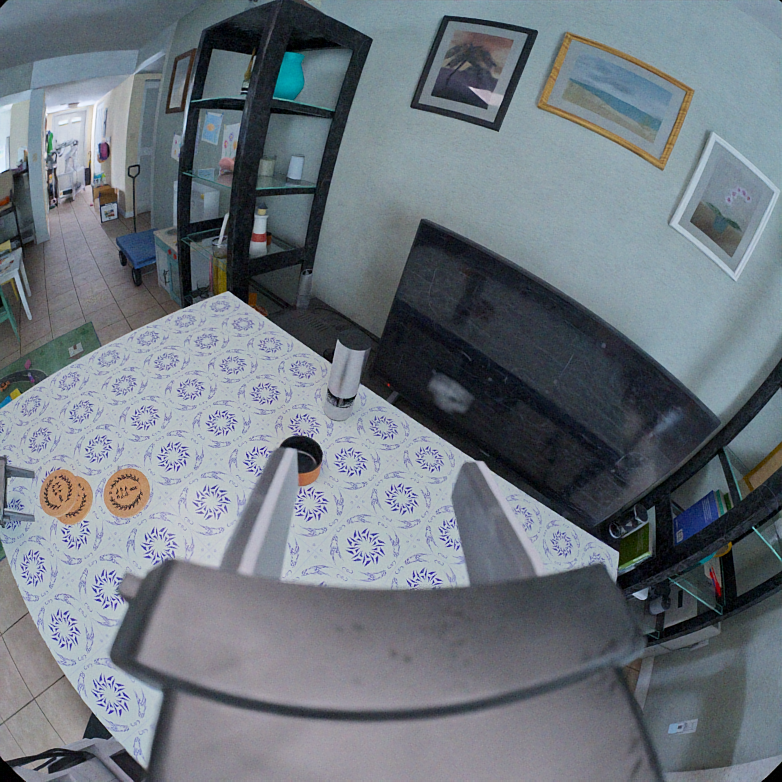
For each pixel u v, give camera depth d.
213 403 0.605
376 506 0.557
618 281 0.774
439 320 0.856
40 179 1.565
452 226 1.003
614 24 0.331
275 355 0.769
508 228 0.902
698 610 0.669
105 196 2.534
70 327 1.458
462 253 0.731
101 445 0.433
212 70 1.142
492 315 0.763
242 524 0.067
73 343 1.380
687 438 0.566
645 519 0.772
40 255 1.879
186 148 0.923
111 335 1.563
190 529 0.410
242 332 0.795
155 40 1.208
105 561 0.303
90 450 0.414
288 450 0.104
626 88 0.451
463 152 0.848
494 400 0.870
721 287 0.563
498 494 0.094
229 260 1.028
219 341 0.744
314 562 0.446
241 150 0.753
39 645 0.334
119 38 0.908
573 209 0.757
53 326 1.394
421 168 0.951
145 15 0.703
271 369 0.730
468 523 0.097
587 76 0.495
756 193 0.352
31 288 1.524
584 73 0.494
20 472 0.257
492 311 0.758
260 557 0.061
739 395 0.622
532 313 0.701
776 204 0.318
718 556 0.666
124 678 0.189
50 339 1.315
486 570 0.078
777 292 0.425
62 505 0.312
